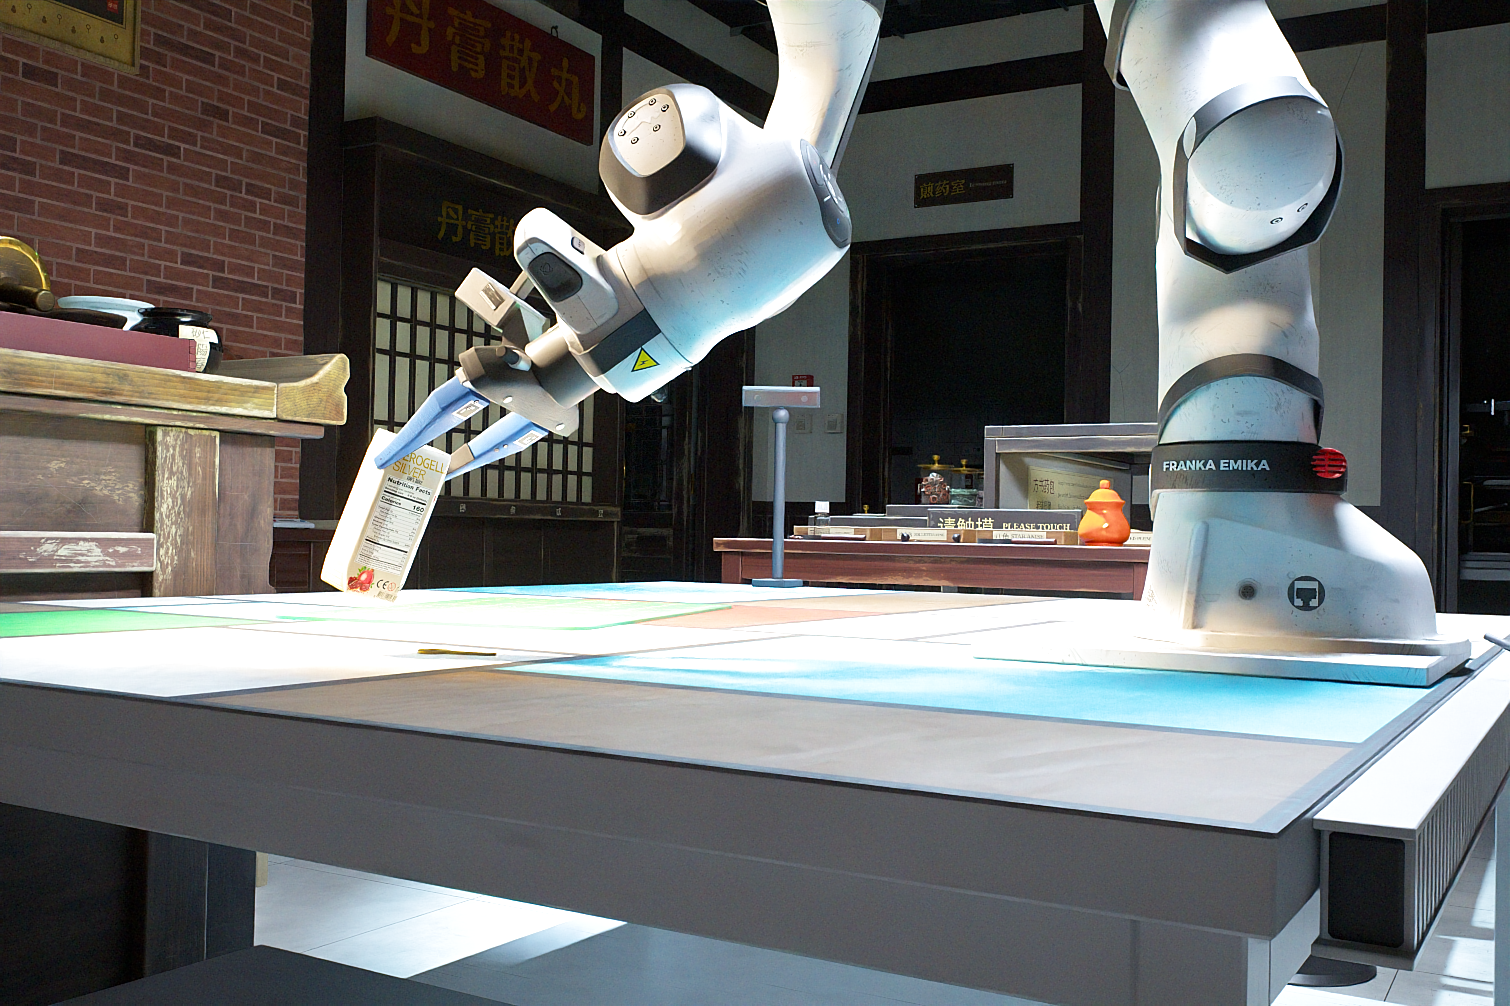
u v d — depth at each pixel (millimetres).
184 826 673
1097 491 2937
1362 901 452
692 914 527
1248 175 932
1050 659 965
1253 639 953
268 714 633
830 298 6570
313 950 2744
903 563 2994
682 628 1246
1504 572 5997
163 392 1682
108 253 3709
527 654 955
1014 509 3526
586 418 5451
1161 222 1088
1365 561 951
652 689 758
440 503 4560
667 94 902
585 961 1944
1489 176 5240
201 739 654
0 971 1559
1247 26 991
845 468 6511
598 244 5462
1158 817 433
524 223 866
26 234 3515
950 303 11909
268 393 1816
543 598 1676
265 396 1812
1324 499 987
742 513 6510
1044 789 478
